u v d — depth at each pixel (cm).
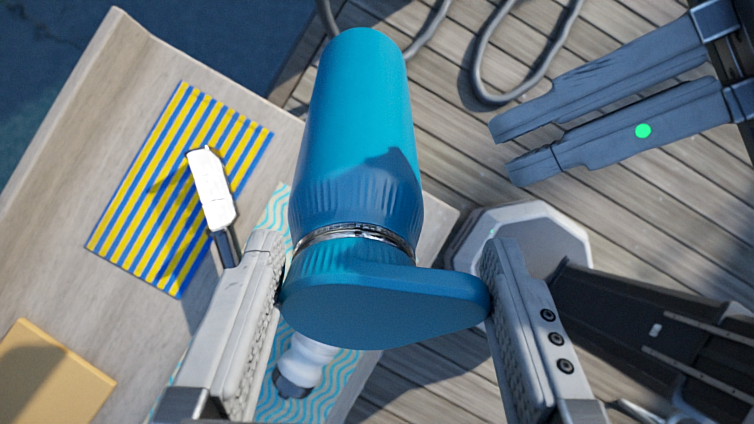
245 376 12.2
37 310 61.5
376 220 16.6
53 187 60.1
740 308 70.7
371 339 17.4
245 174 63.5
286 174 64.1
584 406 10.0
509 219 128.1
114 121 62.4
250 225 63.8
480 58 149.2
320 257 15.1
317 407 64.3
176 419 9.4
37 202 58.5
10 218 55.2
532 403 10.5
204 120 63.1
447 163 152.0
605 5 156.4
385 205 17.3
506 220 128.0
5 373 60.1
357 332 17.0
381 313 15.5
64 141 57.4
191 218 62.9
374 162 18.2
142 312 62.6
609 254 156.2
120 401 62.4
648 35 12.5
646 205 157.3
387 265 14.6
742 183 160.1
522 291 13.2
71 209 61.9
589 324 101.0
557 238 128.9
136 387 62.5
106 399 62.2
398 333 16.7
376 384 150.1
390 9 150.7
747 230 160.3
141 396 62.6
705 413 65.3
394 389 150.6
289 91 148.3
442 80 152.0
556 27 155.0
